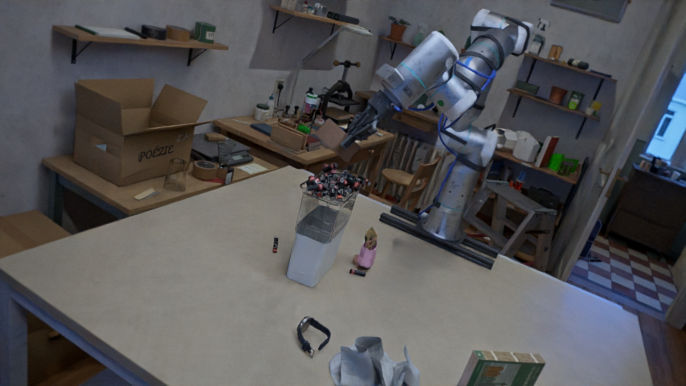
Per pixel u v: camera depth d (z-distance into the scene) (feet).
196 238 4.659
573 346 4.668
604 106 11.540
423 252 5.736
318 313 4.078
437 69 3.964
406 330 4.189
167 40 6.574
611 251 15.857
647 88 9.312
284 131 8.034
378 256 5.333
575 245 9.760
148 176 6.208
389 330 4.123
